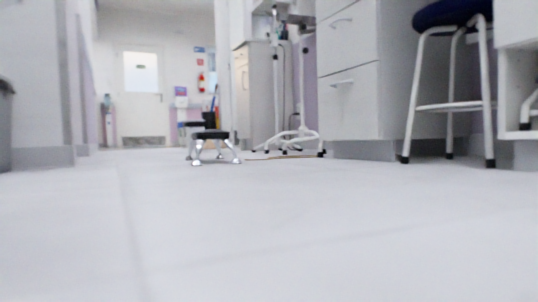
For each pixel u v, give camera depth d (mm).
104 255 322
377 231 376
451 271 261
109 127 7001
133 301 228
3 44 1436
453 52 1261
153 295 236
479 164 1100
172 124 7644
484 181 724
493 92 1374
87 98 2864
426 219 421
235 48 2898
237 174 1014
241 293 235
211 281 256
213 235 379
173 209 528
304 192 652
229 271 275
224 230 398
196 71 7809
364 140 1450
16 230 427
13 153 1456
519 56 892
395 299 220
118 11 7142
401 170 990
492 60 1372
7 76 1445
